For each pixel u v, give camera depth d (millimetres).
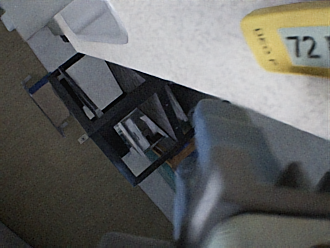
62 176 3182
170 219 4173
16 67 2595
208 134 113
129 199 3723
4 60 2508
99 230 3643
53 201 3210
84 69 2950
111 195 3574
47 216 3222
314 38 123
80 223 3473
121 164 1520
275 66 168
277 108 226
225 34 216
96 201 3494
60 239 3395
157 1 266
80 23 764
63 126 3023
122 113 1323
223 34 219
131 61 491
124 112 1327
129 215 3802
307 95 182
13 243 2814
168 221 4177
